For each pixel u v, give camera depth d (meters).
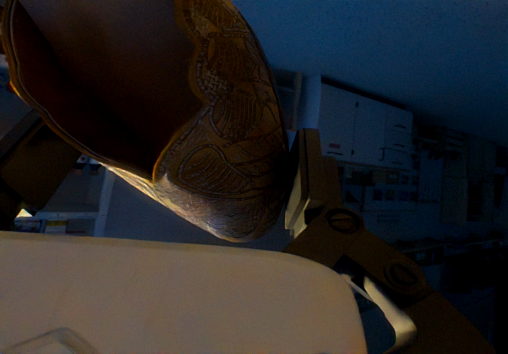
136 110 0.130
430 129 4.433
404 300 0.081
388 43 1.928
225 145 0.099
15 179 0.097
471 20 1.594
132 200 2.227
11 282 0.057
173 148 0.092
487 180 5.082
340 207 0.092
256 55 0.104
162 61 0.112
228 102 0.093
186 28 0.080
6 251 0.061
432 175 4.768
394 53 2.069
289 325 0.056
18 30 0.104
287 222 0.111
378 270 0.083
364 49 2.043
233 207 0.116
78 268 0.060
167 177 0.100
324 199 0.091
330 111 2.601
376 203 3.873
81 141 0.110
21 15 0.105
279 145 0.122
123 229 2.187
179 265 0.062
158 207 2.333
